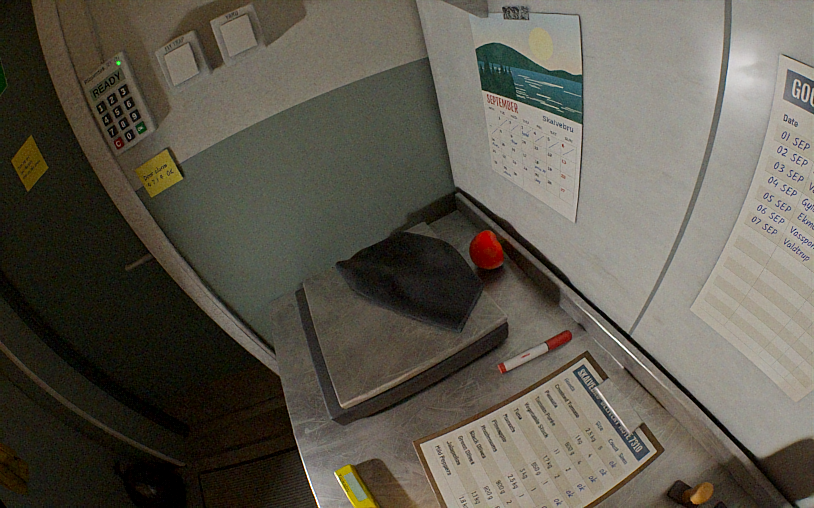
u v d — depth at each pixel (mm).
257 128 551
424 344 447
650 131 258
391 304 509
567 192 421
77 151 490
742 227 184
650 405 328
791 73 97
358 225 766
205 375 1022
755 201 165
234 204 595
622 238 354
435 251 594
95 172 395
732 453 173
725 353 221
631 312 378
